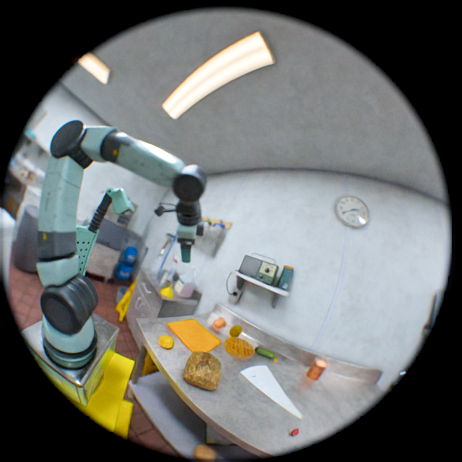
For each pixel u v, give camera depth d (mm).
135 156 170
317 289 658
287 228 963
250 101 664
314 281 692
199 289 1149
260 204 1210
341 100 307
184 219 276
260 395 217
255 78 455
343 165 749
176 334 466
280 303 751
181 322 585
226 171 1747
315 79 283
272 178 1273
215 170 1825
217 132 1116
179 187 220
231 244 1188
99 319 230
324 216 821
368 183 639
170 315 839
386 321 256
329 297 588
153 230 2287
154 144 1613
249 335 717
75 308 101
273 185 1225
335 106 374
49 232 85
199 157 1650
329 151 732
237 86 560
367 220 565
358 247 584
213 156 1532
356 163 634
